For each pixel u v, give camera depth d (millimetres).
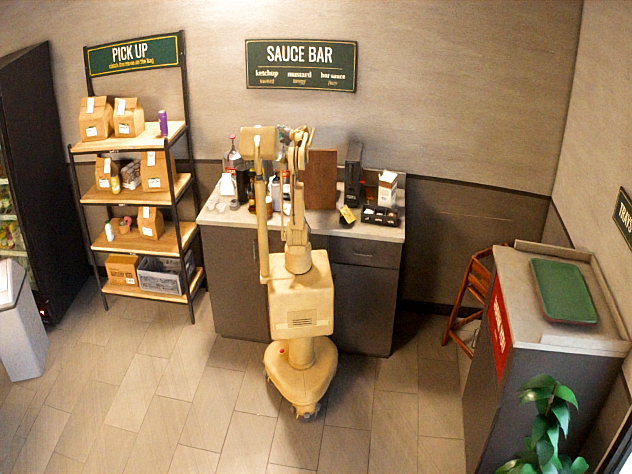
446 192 3114
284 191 3008
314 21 2589
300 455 2750
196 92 2909
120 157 3227
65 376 3041
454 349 3417
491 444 2231
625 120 1857
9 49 2698
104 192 3062
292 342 2776
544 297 2024
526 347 1854
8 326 2676
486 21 2443
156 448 2705
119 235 3330
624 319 1876
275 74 2789
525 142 2827
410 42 2595
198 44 2719
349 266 2870
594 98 2219
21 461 2464
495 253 2290
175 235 3327
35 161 2833
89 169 3304
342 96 2842
